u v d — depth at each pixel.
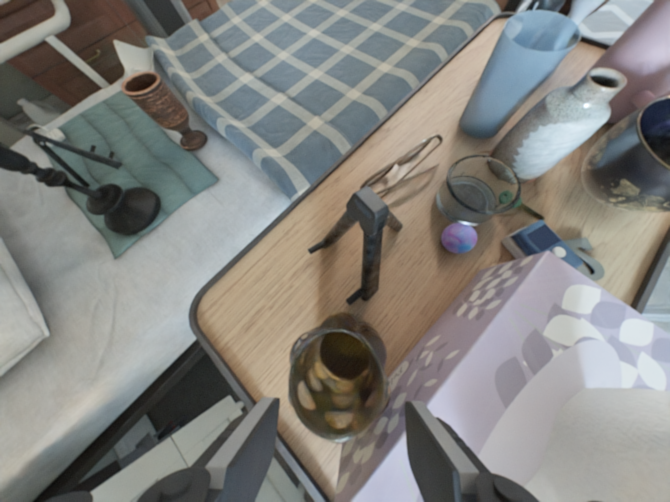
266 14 0.722
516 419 0.114
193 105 0.532
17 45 0.538
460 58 0.340
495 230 0.238
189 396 0.852
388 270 0.231
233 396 0.841
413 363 0.175
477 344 0.127
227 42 0.682
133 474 0.402
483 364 0.123
